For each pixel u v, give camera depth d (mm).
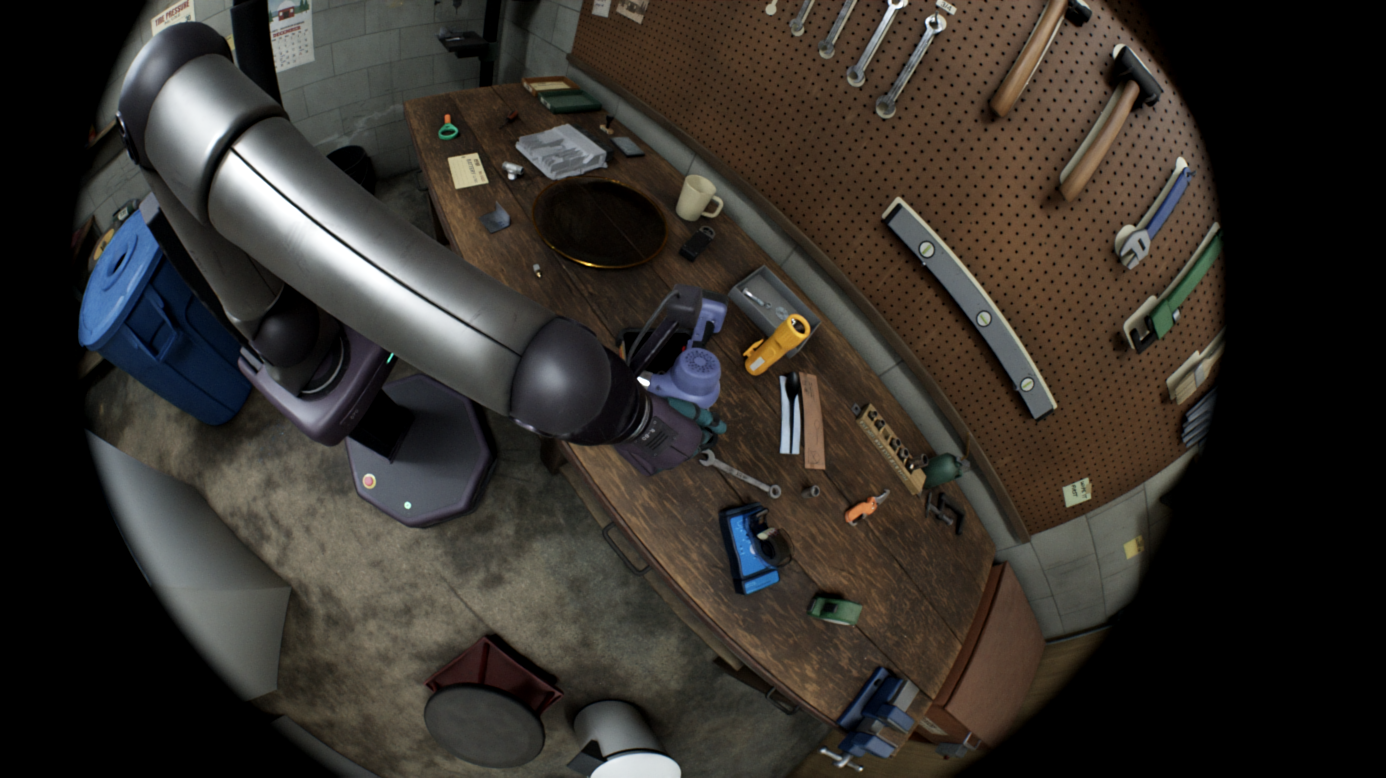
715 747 514
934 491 580
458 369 158
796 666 306
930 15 367
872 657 308
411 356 150
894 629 349
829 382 704
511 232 709
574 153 907
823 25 544
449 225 673
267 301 211
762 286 825
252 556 440
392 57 1324
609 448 500
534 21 1360
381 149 1702
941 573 434
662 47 891
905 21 413
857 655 315
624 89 1073
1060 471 340
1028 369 412
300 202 105
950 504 546
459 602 776
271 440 798
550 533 1057
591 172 923
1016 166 364
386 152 1744
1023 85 279
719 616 362
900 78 470
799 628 357
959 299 521
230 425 706
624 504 451
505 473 1150
